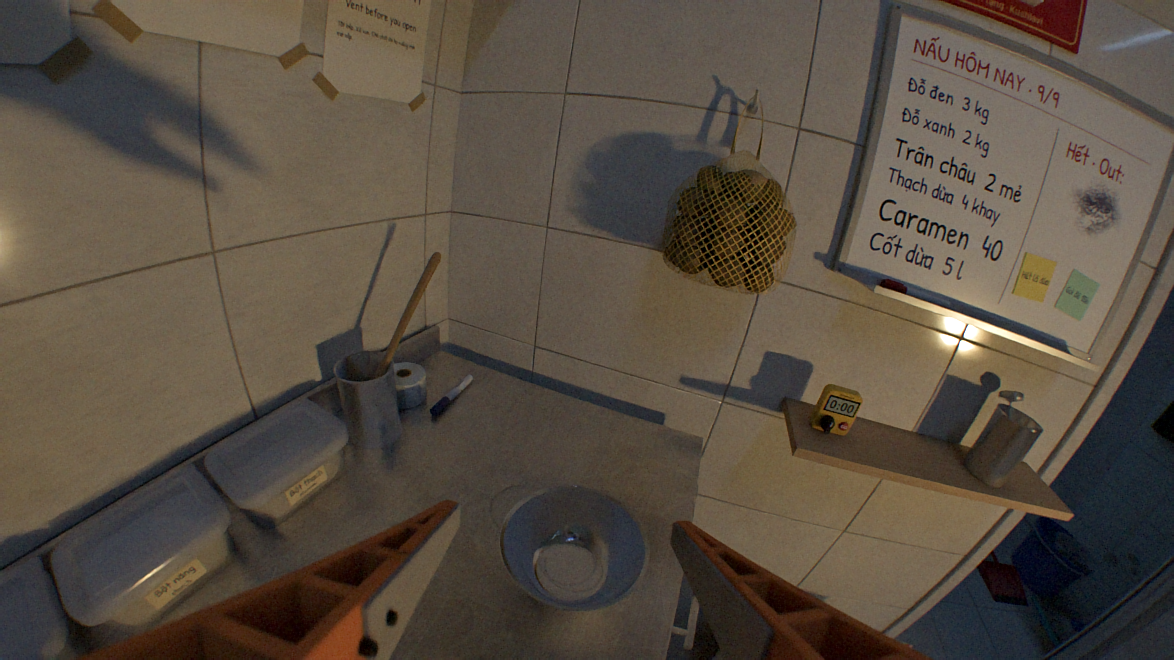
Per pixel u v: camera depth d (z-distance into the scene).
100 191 0.188
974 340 0.476
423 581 0.063
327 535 0.349
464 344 0.855
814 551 0.730
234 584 0.255
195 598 0.224
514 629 0.306
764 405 0.659
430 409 0.593
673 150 0.565
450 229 0.761
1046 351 0.371
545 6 0.535
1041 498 0.386
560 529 0.422
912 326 0.516
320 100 0.389
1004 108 0.339
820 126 0.472
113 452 0.231
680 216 0.526
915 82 0.384
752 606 0.051
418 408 0.607
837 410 0.522
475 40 0.596
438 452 0.523
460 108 0.657
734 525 0.778
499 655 0.279
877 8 0.371
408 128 0.559
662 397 0.727
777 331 0.607
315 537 0.341
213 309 0.335
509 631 0.304
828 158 0.485
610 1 0.501
